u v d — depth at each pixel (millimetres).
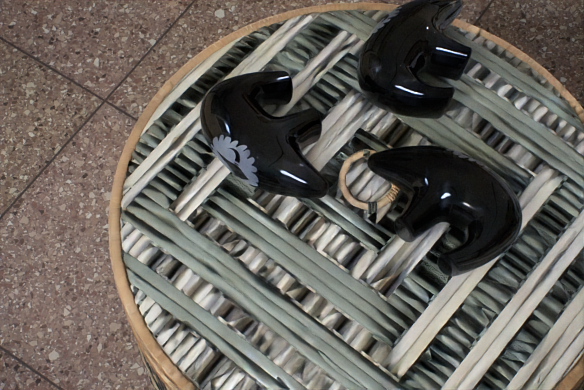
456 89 982
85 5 1564
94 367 1335
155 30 1545
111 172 1449
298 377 869
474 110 974
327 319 887
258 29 1021
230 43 1011
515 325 891
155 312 894
